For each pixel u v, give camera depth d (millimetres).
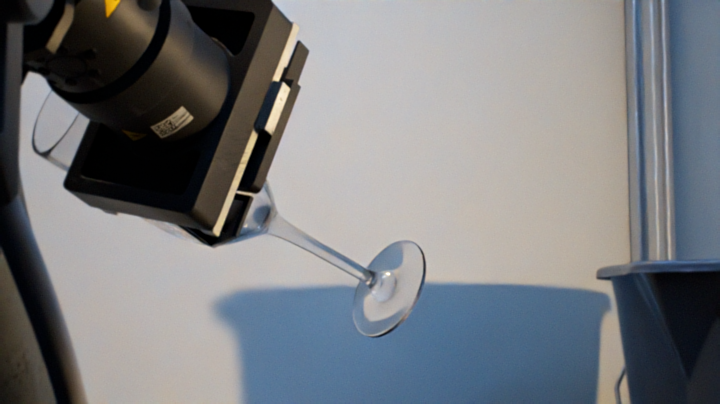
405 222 1086
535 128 1209
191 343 932
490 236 1157
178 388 921
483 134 1159
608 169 1281
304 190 1013
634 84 1304
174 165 601
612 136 1289
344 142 1045
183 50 562
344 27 1053
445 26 1135
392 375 1064
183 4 577
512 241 1176
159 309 915
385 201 1072
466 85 1148
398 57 1093
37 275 266
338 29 1049
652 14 1296
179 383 922
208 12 628
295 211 1005
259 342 973
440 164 1119
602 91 1283
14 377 314
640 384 940
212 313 946
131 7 536
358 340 1041
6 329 303
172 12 558
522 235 1186
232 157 597
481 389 1136
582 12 1270
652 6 1297
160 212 593
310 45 1027
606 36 1294
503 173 1174
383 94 1078
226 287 956
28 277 265
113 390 886
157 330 913
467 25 1154
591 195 1260
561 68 1241
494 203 1163
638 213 1293
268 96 613
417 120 1103
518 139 1192
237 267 964
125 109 560
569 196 1237
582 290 1241
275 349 983
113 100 553
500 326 1158
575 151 1248
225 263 957
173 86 563
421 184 1102
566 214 1232
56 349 283
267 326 979
